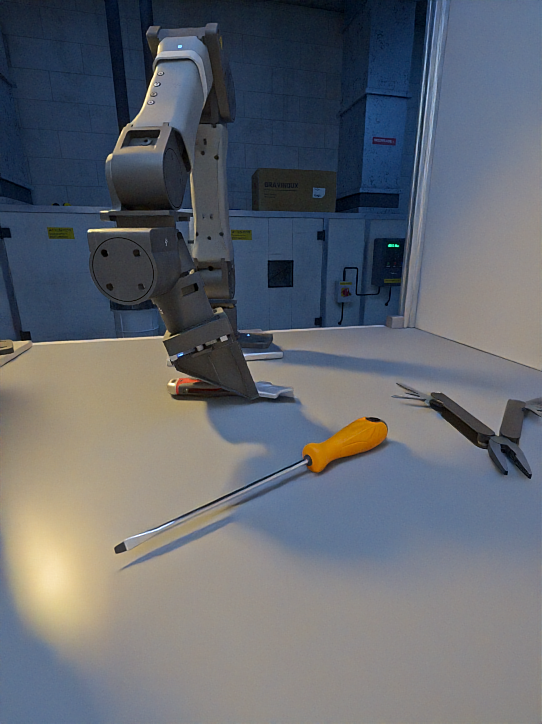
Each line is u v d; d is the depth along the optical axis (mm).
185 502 267
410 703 149
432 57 700
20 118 2813
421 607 189
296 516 253
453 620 183
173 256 346
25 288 2364
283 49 3110
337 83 3285
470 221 670
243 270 2669
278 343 714
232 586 201
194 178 549
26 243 2296
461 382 507
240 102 3142
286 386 492
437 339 746
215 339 408
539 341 553
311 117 3311
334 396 459
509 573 209
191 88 403
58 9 2691
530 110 542
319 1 2995
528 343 572
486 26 608
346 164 3099
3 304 2359
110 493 277
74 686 155
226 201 577
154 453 331
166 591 198
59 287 2410
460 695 152
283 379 518
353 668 162
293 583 203
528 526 244
